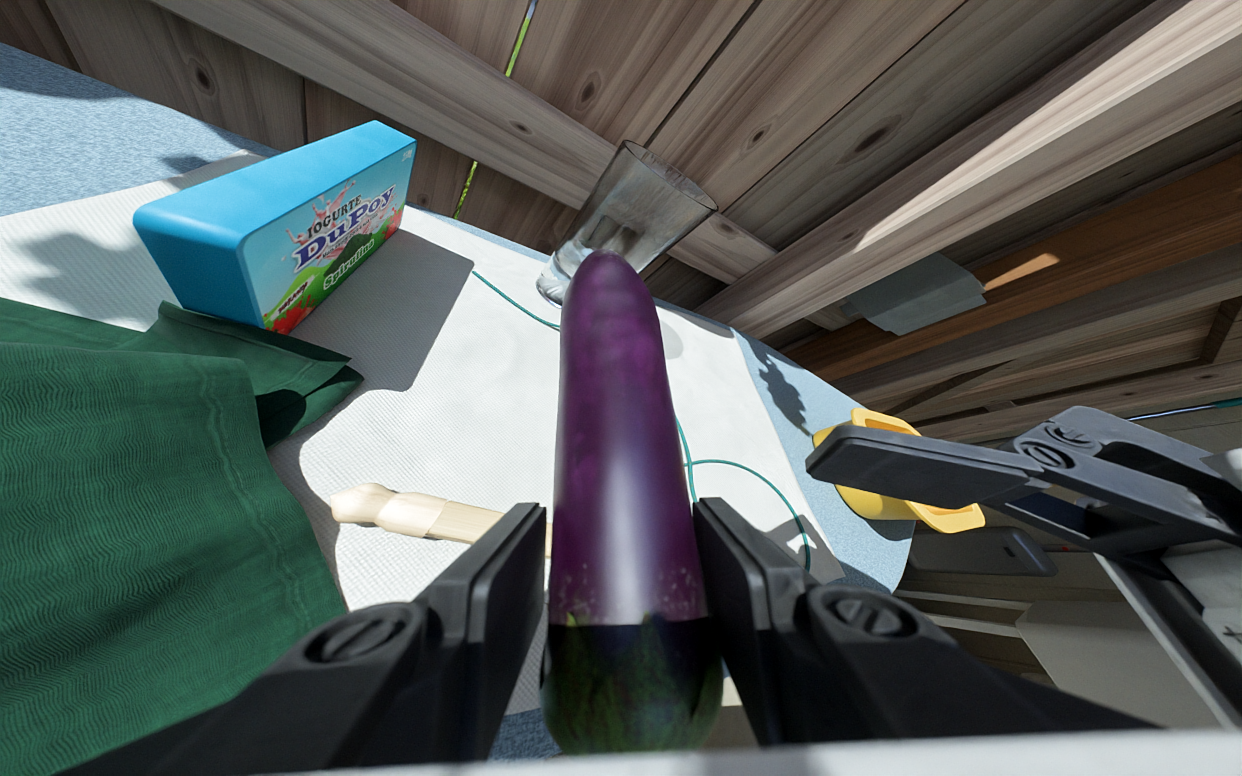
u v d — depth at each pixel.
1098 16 0.274
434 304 0.199
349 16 0.224
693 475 0.223
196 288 0.100
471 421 0.164
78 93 0.165
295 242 0.114
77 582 0.070
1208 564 0.069
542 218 0.413
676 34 0.267
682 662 0.051
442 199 0.381
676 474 0.081
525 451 0.169
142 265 0.133
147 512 0.082
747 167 0.371
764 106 0.317
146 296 0.127
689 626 0.056
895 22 0.269
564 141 0.305
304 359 0.128
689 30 0.265
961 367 0.687
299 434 0.125
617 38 0.266
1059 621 0.940
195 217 0.085
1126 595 0.075
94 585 0.071
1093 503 0.090
